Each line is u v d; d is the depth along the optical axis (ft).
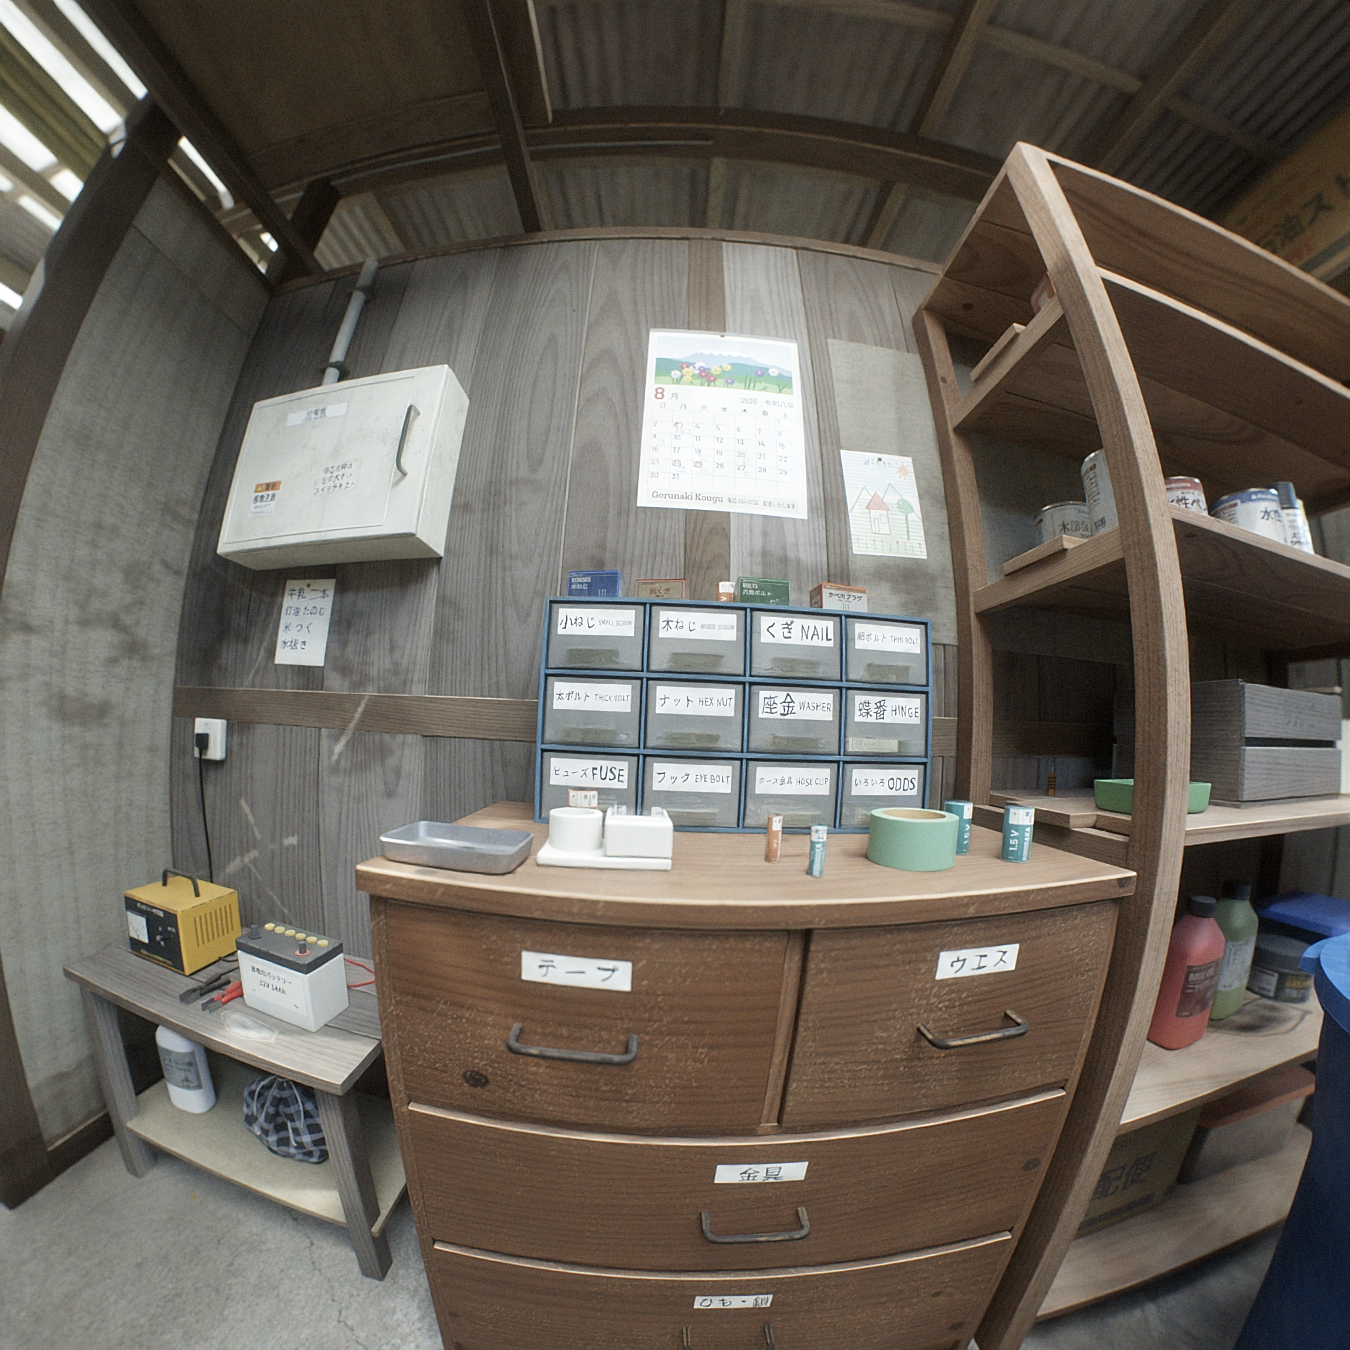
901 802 2.189
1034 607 2.476
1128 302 1.269
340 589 2.662
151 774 2.491
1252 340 1.172
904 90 2.468
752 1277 1.107
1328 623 1.612
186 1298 1.053
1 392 1.213
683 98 2.913
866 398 2.603
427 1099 1.201
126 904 1.858
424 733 2.600
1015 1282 1.090
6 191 2.112
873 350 2.617
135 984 1.631
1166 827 1.111
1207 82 1.496
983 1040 1.016
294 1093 1.896
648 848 1.408
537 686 2.597
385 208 3.791
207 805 2.644
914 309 2.631
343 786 2.608
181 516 2.576
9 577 1.455
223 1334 0.976
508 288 2.735
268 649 2.667
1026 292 2.062
